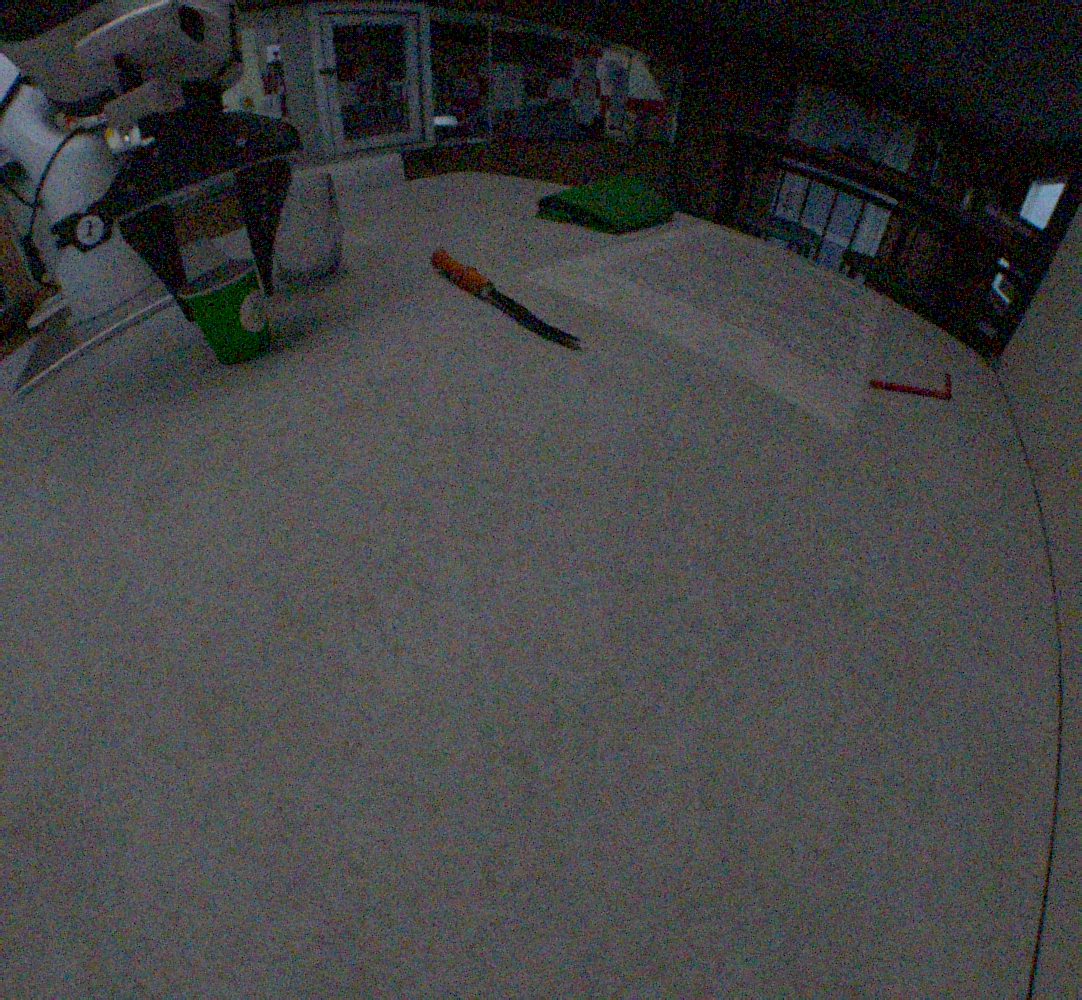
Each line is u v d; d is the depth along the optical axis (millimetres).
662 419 218
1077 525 122
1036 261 224
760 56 2228
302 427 210
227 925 60
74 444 202
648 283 352
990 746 84
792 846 83
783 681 123
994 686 102
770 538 165
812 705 115
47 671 101
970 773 80
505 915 77
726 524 171
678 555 160
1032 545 151
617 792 102
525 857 89
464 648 134
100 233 298
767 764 103
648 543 164
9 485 172
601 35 2031
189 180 181
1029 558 145
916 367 293
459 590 149
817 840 82
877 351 303
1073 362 160
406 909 76
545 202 507
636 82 3145
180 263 219
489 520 171
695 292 345
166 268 207
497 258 386
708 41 2422
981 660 112
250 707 113
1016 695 95
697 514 174
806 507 177
